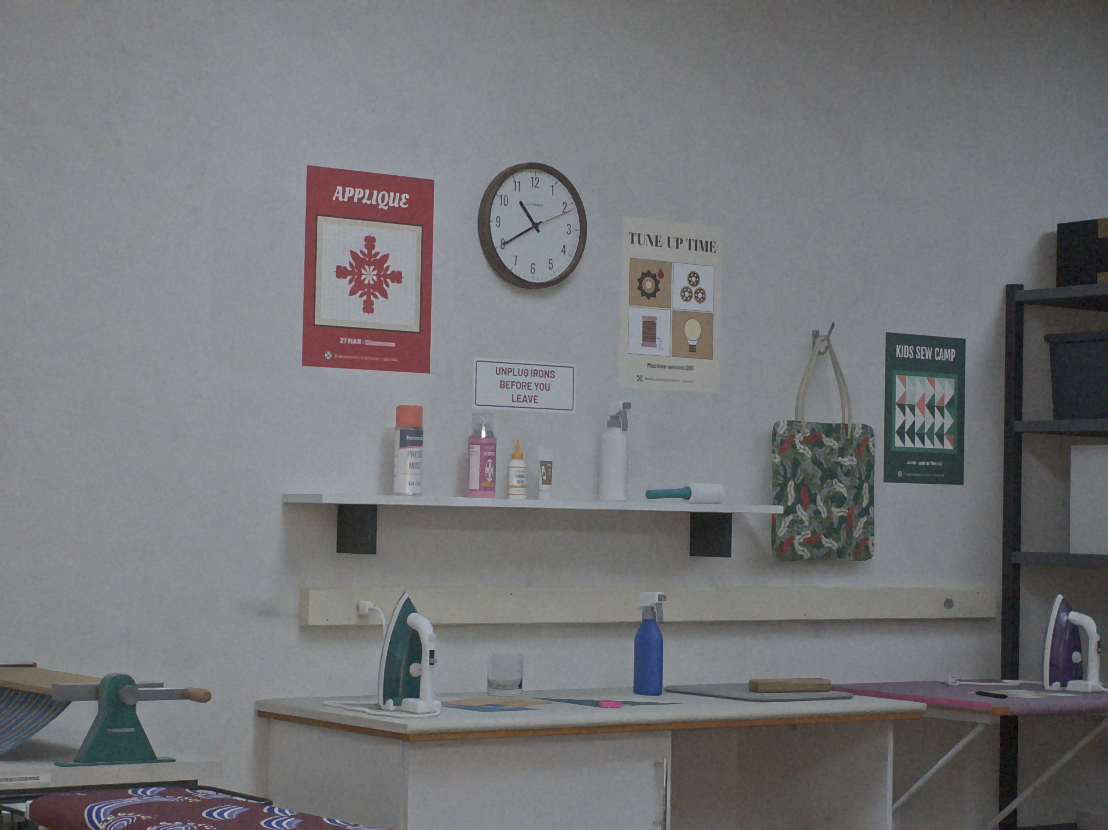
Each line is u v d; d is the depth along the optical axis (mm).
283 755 5229
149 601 5125
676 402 5979
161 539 5144
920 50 6498
